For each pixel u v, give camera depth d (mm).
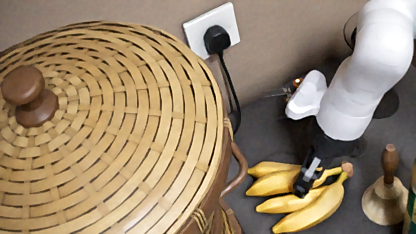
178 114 576
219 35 957
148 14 901
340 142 853
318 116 854
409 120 1081
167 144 553
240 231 848
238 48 1050
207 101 598
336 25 1141
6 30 790
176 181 540
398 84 1133
